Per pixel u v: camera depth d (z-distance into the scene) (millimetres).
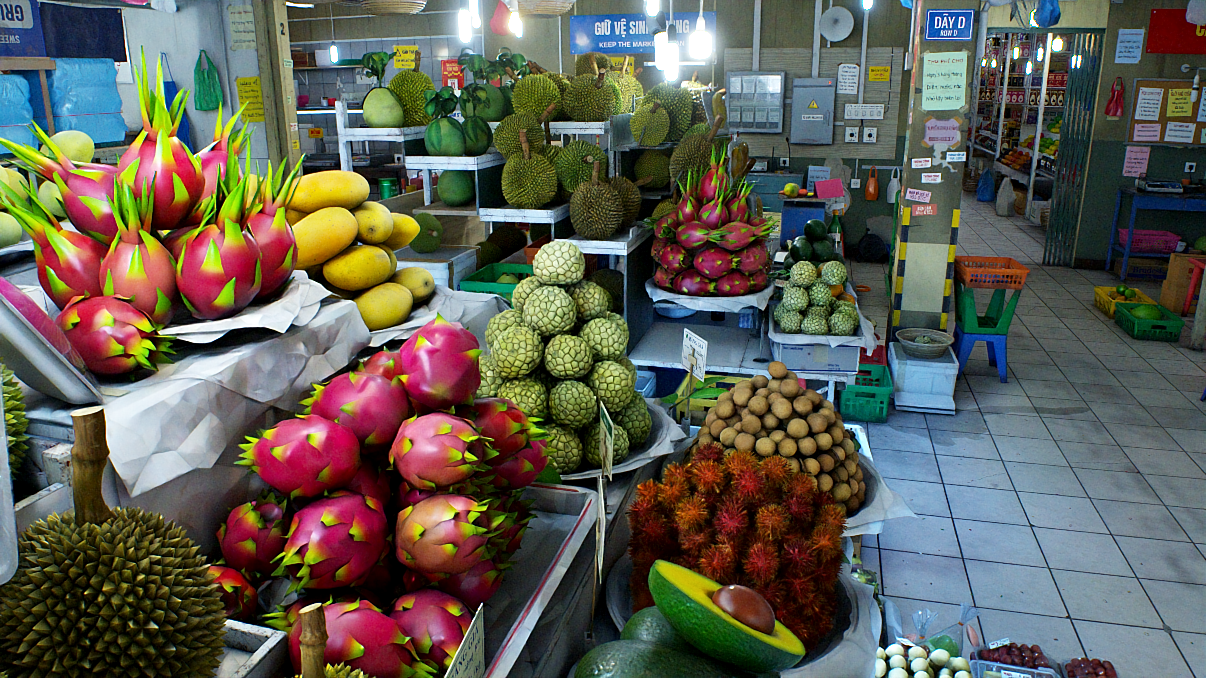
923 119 4300
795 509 1129
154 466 856
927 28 4161
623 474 1465
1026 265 7599
